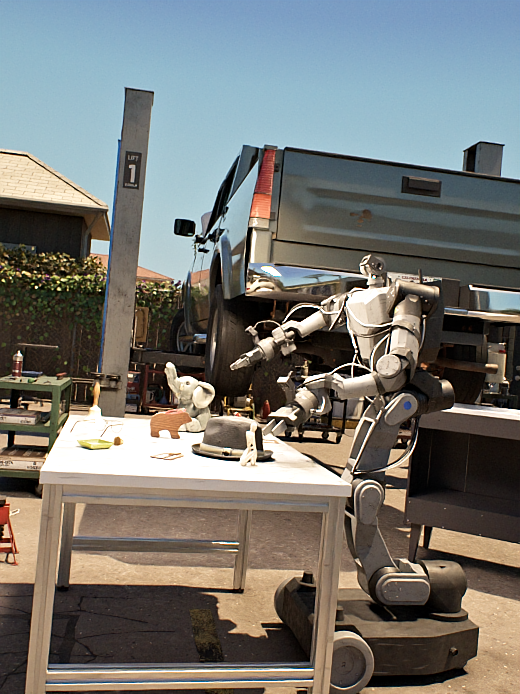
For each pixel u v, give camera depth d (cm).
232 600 294.6
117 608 275.0
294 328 300.7
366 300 239.0
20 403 939.2
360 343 251.5
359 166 354.2
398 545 405.4
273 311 395.8
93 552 342.6
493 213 367.1
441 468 405.9
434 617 247.8
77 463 185.6
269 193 344.7
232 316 425.3
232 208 440.8
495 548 417.9
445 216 362.7
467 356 450.0
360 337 250.6
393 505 515.5
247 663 188.9
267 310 468.5
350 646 220.9
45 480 172.0
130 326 553.7
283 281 334.4
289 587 263.8
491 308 353.8
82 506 431.3
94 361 1040.4
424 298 224.2
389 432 242.8
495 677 243.2
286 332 296.3
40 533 173.0
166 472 184.0
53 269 1061.7
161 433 259.4
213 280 491.5
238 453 214.0
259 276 336.5
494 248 368.4
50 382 454.6
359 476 242.3
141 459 200.3
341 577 337.8
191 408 270.6
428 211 360.9
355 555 254.0
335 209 352.1
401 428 859.0
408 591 243.3
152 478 177.6
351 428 1028.4
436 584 248.5
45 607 173.6
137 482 176.8
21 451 459.6
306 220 349.6
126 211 551.5
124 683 178.2
